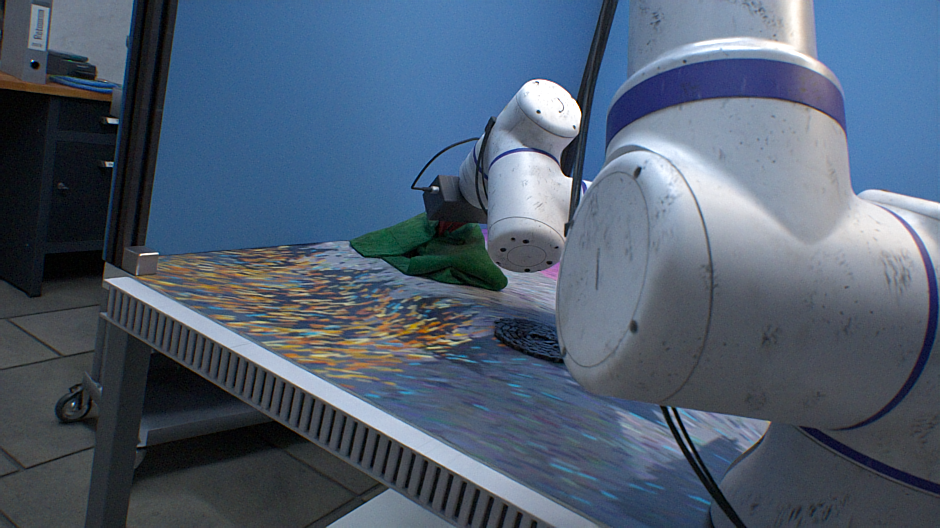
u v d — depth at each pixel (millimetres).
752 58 416
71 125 2598
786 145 398
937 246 414
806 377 387
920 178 1472
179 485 1773
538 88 911
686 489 589
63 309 2646
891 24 1478
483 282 1079
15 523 1516
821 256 380
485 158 968
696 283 358
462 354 778
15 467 1692
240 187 943
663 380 382
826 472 467
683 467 629
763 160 394
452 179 1056
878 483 445
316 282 911
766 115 404
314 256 1034
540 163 886
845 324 379
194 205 888
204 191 894
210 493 1771
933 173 1460
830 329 377
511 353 819
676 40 457
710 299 360
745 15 443
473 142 1437
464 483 536
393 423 588
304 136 1016
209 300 758
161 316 709
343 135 1088
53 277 2926
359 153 1136
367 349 727
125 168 777
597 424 677
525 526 508
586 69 1799
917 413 416
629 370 378
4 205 2718
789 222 382
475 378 719
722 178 393
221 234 941
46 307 2622
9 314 2493
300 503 1818
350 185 1142
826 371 386
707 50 426
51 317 2547
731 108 408
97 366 1919
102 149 2733
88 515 880
